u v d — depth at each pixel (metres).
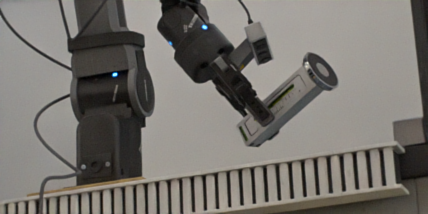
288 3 2.088
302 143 1.993
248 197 0.990
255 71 2.075
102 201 1.053
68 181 2.173
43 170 2.205
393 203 0.975
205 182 1.015
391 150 0.949
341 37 2.023
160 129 2.122
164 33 1.460
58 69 2.261
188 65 1.429
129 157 1.164
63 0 2.308
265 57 1.464
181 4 1.453
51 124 2.229
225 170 1.006
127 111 1.178
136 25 2.214
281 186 0.980
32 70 2.288
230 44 1.435
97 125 1.148
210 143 2.069
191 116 2.103
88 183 1.131
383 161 0.951
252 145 1.410
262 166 0.995
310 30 2.052
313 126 1.994
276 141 2.015
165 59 2.163
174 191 1.022
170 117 2.121
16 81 2.296
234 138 2.052
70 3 2.298
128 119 1.179
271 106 1.385
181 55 1.433
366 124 1.954
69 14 2.291
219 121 2.075
